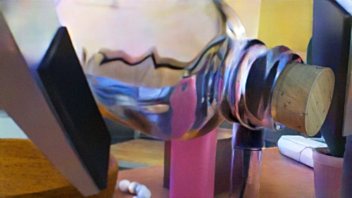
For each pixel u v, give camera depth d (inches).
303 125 2.82
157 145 69.64
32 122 2.13
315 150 10.38
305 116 2.75
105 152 3.02
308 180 15.64
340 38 2.85
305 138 21.66
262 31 111.16
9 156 6.48
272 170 16.77
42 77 2.03
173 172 8.76
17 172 6.54
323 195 10.13
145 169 13.86
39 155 6.84
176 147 8.67
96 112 2.97
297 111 2.77
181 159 8.71
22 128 2.12
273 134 131.09
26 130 2.14
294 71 2.83
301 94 2.73
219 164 11.51
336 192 9.87
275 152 21.84
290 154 20.10
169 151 11.48
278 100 2.81
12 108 1.99
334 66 3.11
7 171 6.41
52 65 2.11
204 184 8.92
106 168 2.95
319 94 2.89
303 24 138.11
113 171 5.54
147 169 13.91
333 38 2.99
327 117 3.62
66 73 2.36
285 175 16.07
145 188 10.46
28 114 2.07
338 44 2.92
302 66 2.88
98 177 2.73
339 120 3.40
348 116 3.37
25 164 6.68
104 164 2.92
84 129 2.58
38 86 1.99
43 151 2.31
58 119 2.25
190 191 8.83
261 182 14.33
